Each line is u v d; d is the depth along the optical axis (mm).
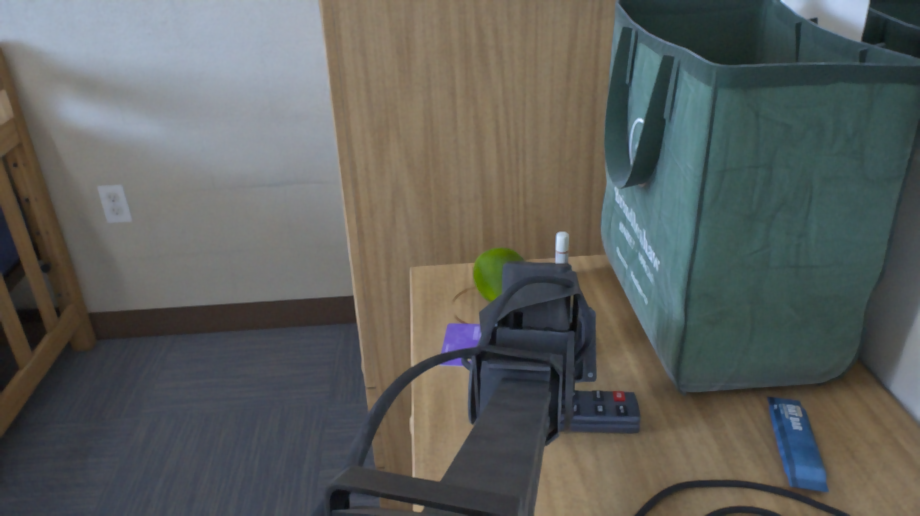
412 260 1178
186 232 2121
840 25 822
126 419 1933
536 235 1172
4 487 1731
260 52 1896
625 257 886
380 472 223
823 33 756
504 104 1066
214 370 2110
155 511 1651
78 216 2075
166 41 1866
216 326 2273
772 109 608
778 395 767
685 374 734
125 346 2233
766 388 778
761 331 719
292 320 2282
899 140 625
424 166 1103
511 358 517
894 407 744
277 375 2079
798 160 632
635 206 823
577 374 710
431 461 700
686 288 683
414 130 1076
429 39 1015
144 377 2092
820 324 717
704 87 611
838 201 650
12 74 1878
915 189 713
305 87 1947
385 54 1021
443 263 1184
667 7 868
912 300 728
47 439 1874
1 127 1817
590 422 720
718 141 617
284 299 2249
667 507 641
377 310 1218
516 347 582
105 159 2002
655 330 781
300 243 2163
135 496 1693
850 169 636
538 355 516
